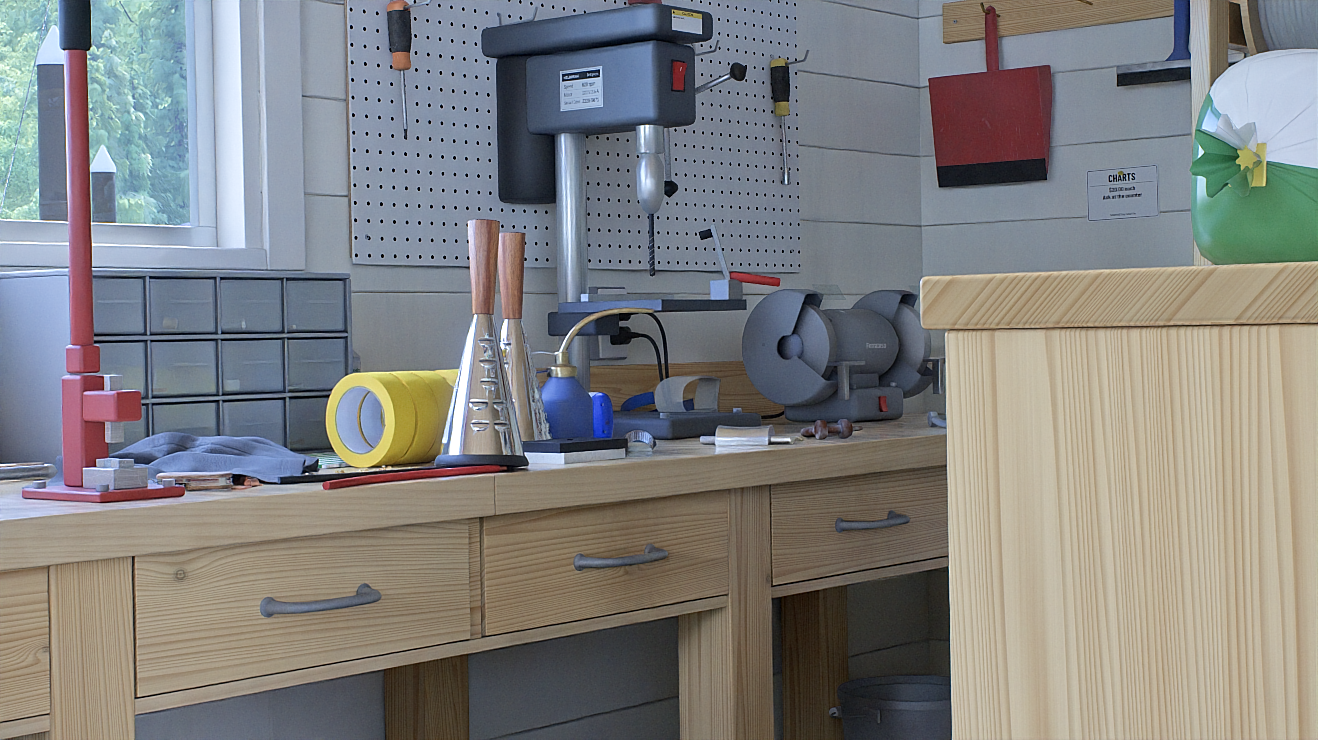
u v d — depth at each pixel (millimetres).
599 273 3477
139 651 1973
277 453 2334
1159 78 3820
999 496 1144
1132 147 3932
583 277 3199
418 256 3127
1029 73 3971
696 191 3639
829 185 3989
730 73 3138
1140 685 1093
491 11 3249
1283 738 1044
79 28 2054
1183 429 1074
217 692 2049
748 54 3755
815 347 3353
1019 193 4088
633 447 2674
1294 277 1024
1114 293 1086
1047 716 1128
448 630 2284
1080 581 1114
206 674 2033
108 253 2719
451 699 3074
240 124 2905
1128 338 1093
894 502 2962
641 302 2997
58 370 2475
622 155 3487
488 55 3233
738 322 3768
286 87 2949
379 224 3067
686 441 2910
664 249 3571
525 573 2378
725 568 2662
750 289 3796
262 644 2086
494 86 3254
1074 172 4011
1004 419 1141
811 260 3943
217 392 2632
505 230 3271
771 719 2736
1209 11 3380
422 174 3134
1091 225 3990
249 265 2897
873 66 4106
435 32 3156
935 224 4215
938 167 4132
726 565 2664
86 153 2064
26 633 1880
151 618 1984
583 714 3442
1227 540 1060
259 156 2929
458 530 2297
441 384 2507
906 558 2985
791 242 3853
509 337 2591
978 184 4082
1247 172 1141
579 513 2449
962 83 4067
